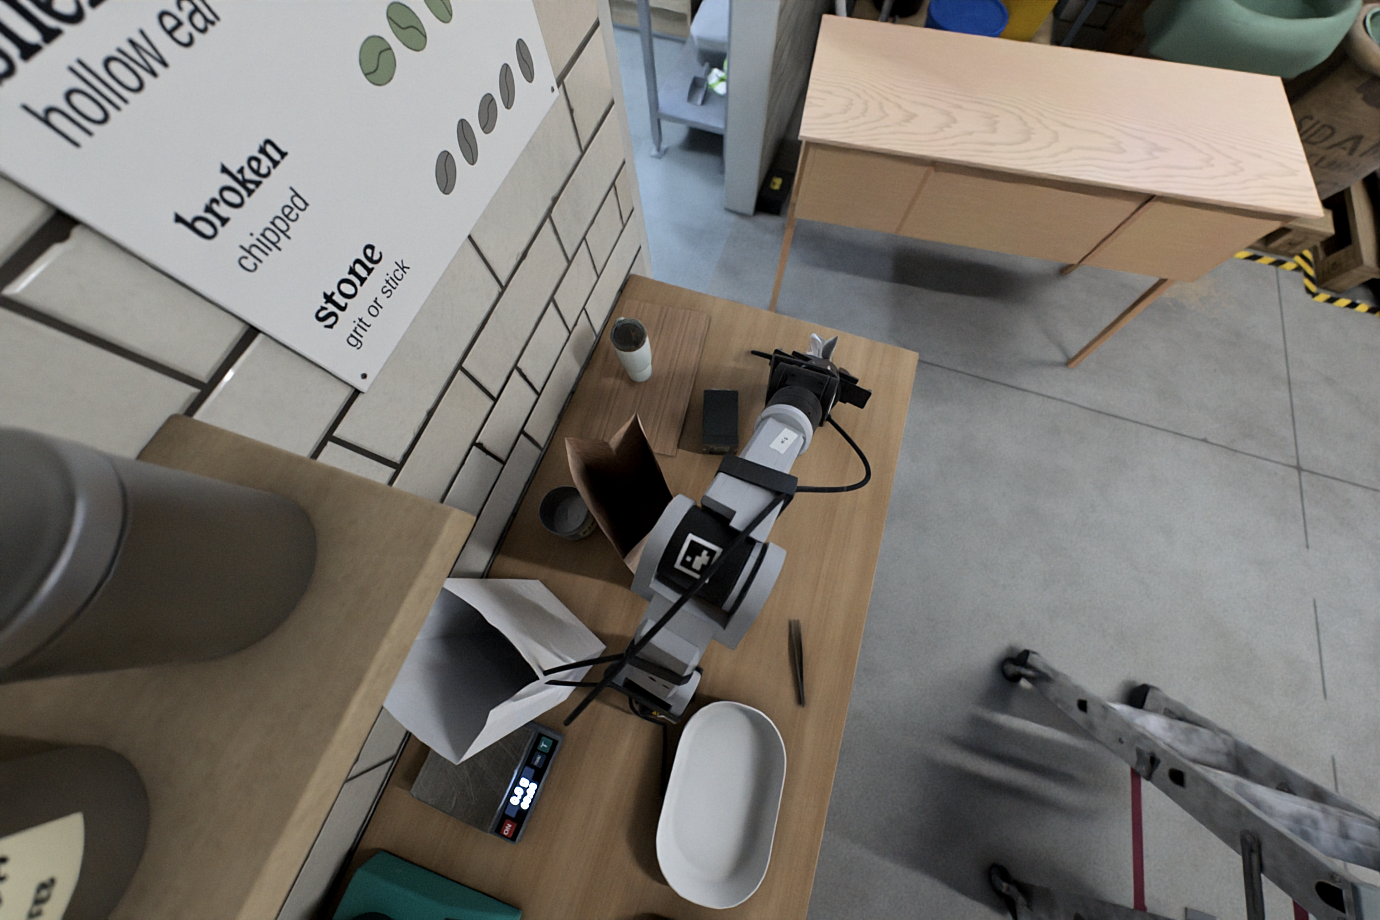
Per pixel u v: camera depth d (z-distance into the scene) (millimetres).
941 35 1291
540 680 396
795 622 646
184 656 190
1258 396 1766
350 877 545
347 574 228
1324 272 1934
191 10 214
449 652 496
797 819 569
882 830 1293
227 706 208
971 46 1276
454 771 558
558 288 623
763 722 591
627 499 670
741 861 551
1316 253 1989
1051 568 1540
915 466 1656
